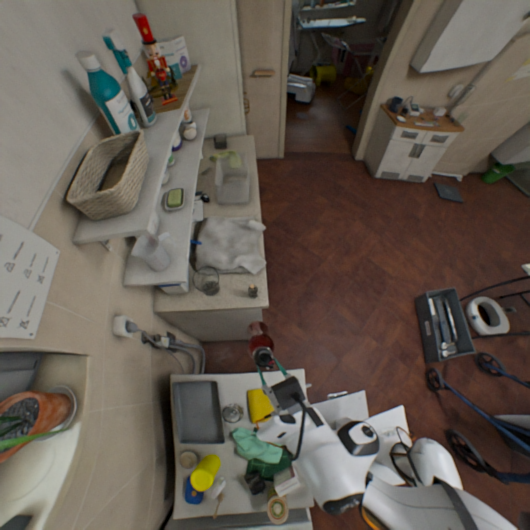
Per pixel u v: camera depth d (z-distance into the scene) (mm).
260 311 1080
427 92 1758
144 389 801
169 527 696
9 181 342
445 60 1441
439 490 331
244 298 1024
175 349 1220
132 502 582
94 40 567
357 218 2263
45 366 480
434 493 330
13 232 338
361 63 2550
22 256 350
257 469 740
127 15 744
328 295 1940
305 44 3523
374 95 1802
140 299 896
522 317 1765
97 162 533
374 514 338
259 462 753
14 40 389
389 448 758
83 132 509
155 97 803
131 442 615
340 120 3078
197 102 1230
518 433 1029
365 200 2365
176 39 809
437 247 2120
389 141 1940
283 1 1251
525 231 2204
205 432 811
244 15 1288
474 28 1343
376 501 341
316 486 275
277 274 2028
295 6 2260
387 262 2055
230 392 889
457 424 1420
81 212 532
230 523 686
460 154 2322
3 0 393
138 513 606
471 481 1296
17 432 360
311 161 2618
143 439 689
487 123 1999
